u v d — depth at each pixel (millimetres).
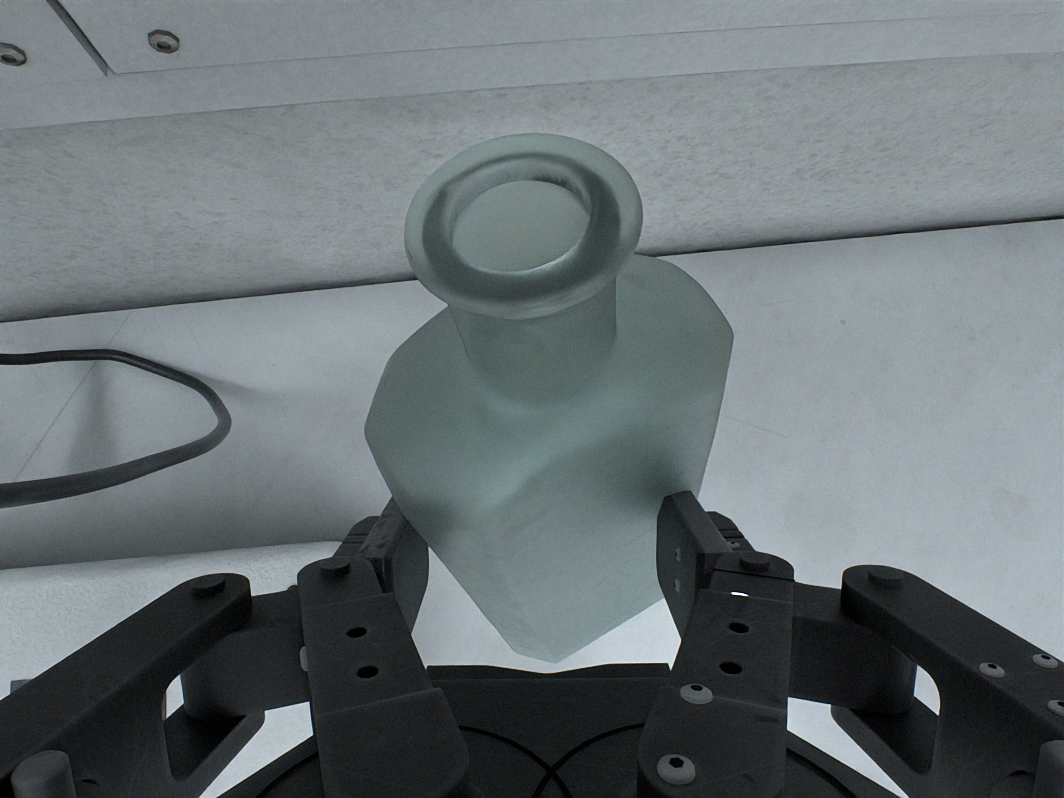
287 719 215
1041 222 476
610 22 145
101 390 413
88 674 84
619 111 301
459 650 395
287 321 429
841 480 429
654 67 164
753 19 149
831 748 396
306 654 86
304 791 66
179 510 402
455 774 56
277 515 405
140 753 85
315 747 72
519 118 297
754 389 438
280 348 425
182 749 99
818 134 340
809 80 296
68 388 412
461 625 398
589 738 73
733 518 420
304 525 404
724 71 169
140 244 360
